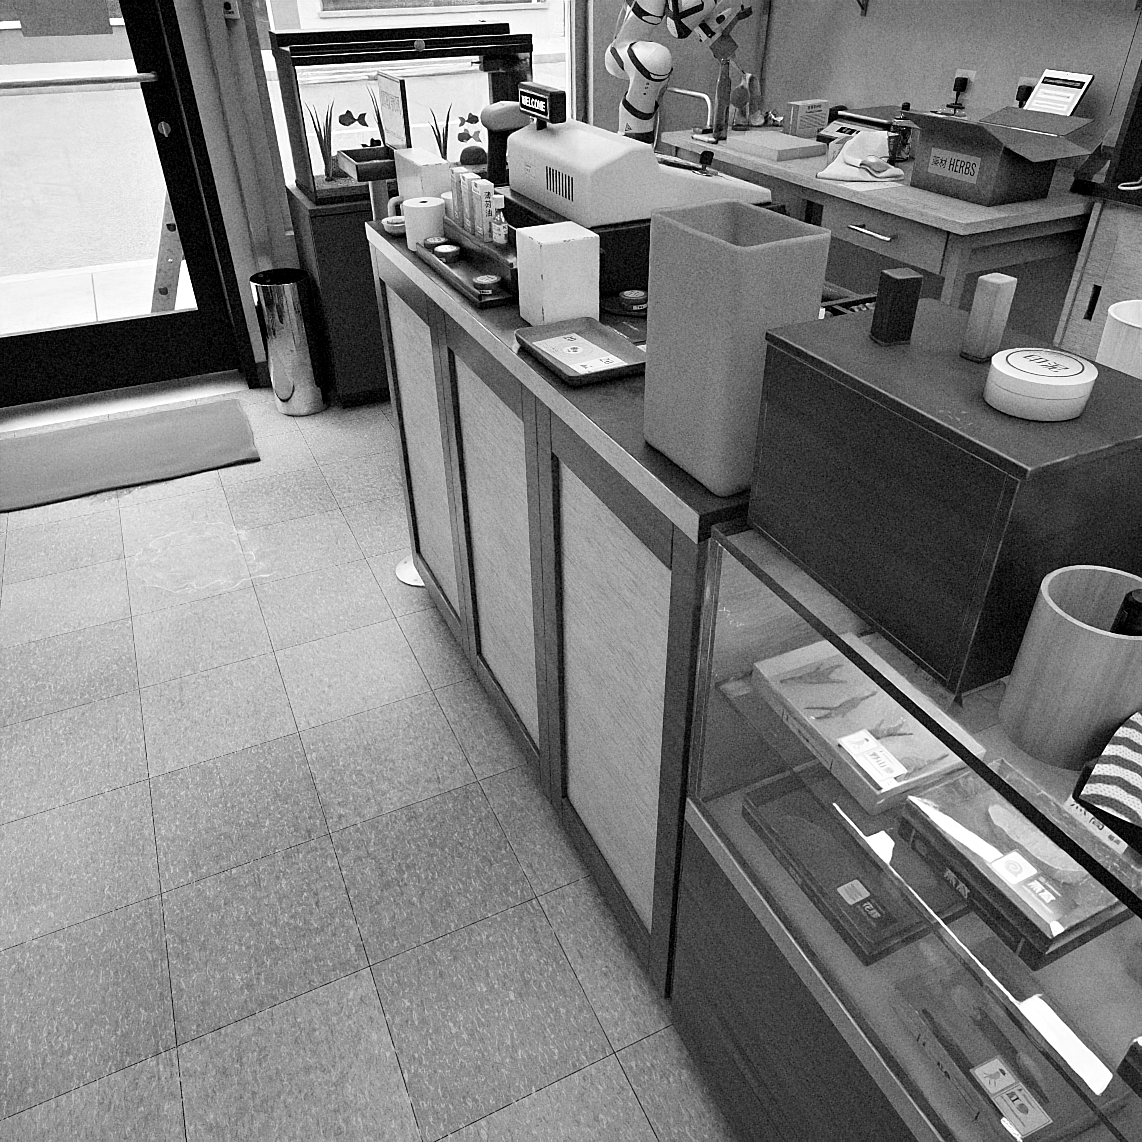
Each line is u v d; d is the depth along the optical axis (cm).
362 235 305.7
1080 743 60.1
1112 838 79.5
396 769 189.9
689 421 93.3
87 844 175.5
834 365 70.3
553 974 151.7
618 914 148.6
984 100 284.6
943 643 66.9
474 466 163.9
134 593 243.4
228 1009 147.8
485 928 159.0
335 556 256.8
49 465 303.6
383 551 258.5
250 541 263.9
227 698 208.8
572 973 151.8
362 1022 145.6
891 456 67.0
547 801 182.2
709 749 110.6
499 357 132.3
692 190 143.6
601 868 150.8
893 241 243.2
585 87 358.1
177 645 225.0
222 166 313.2
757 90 327.1
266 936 158.5
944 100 297.9
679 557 96.5
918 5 298.2
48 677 215.9
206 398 348.4
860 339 74.7
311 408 333.5
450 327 151.9
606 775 139.9
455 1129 132.4
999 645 66.2
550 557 134.8
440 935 158.0
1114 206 225.8
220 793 185.3
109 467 301.9
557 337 129.8
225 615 234.8
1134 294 226.7
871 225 249.0
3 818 181.1
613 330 132.9
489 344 135.0
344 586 244.6
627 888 144.4
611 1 340.0
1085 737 59.8
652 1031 143.6
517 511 147.4
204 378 363.1
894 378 68.0
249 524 271.7
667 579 103.0
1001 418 62.0
